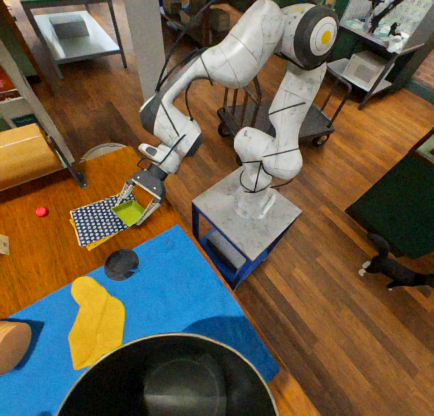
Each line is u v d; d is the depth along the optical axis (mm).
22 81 1086
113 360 304
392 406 1252
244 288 1538
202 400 425
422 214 1484
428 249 1553
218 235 1386
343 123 2767
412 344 1443
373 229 1841
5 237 638
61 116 2319
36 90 2519
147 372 425
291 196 2033
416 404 1267
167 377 426
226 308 601
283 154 680
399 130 2808
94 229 683
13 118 1166
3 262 608
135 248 667
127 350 308
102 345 525
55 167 694
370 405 1245
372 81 2764
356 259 1745
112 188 779
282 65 3478
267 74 3267
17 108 1150
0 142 594
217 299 611
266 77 3214
